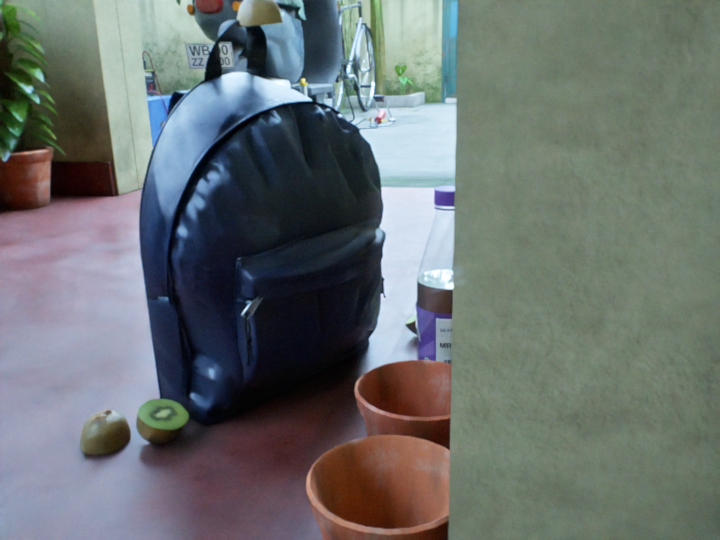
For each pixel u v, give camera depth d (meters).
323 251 0.760
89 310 1.177
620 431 0.076
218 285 0.731
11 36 2.167
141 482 0.681
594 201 0.070
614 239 0.070
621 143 0.067
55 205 2.117
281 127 0.733
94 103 2.168
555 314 0.074
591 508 0.080
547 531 0.082
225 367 0.768
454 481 0.083
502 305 0.075
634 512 0.079
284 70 3.219
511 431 0.080
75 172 2.246
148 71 2.626
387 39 6.946
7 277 1.381
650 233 0.069
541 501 0.081
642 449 0.076
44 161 2.056
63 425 0.795
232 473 0.692
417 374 0.692
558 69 0.067
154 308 0.772
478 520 0.084
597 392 0.076
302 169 0.740
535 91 0.068
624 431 0.076
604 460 0.078
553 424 0.078
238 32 2.783
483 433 0.080
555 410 0.077
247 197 0.705
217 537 0.598
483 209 0.073
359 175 0.826
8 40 2.174
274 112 0.746
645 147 0.067
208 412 0.777
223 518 0.623
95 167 2.223
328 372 0.915
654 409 0.075
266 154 0.726
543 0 0.065
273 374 0.777
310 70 3.862
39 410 0.832
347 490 0.542
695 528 0.078
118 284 1.316
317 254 0.755
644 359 0.073
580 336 0.074
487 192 0.072
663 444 0.076
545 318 0.075
